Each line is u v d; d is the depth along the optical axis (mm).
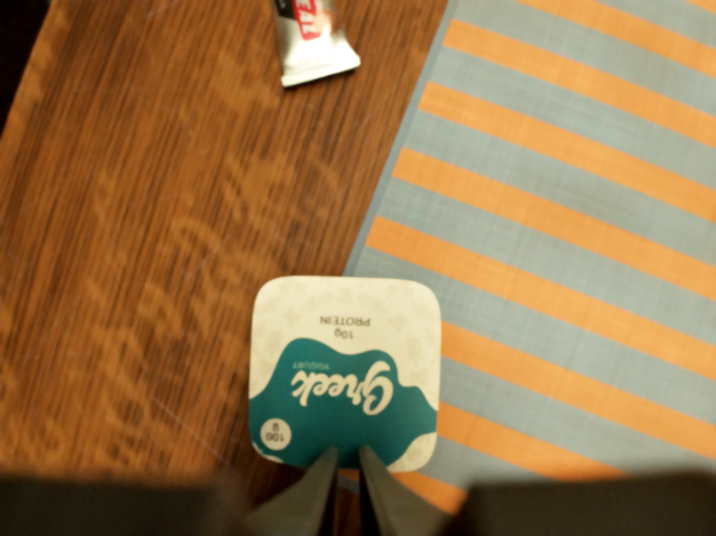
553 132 197
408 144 203
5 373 221
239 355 210
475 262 198
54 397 217
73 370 217
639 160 194
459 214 200
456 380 197
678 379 188
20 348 220
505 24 201
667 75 194
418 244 201
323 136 211
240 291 211
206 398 210
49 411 217
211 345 211
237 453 208
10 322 221
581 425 191
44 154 223
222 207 213
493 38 201
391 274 201
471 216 199
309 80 212
